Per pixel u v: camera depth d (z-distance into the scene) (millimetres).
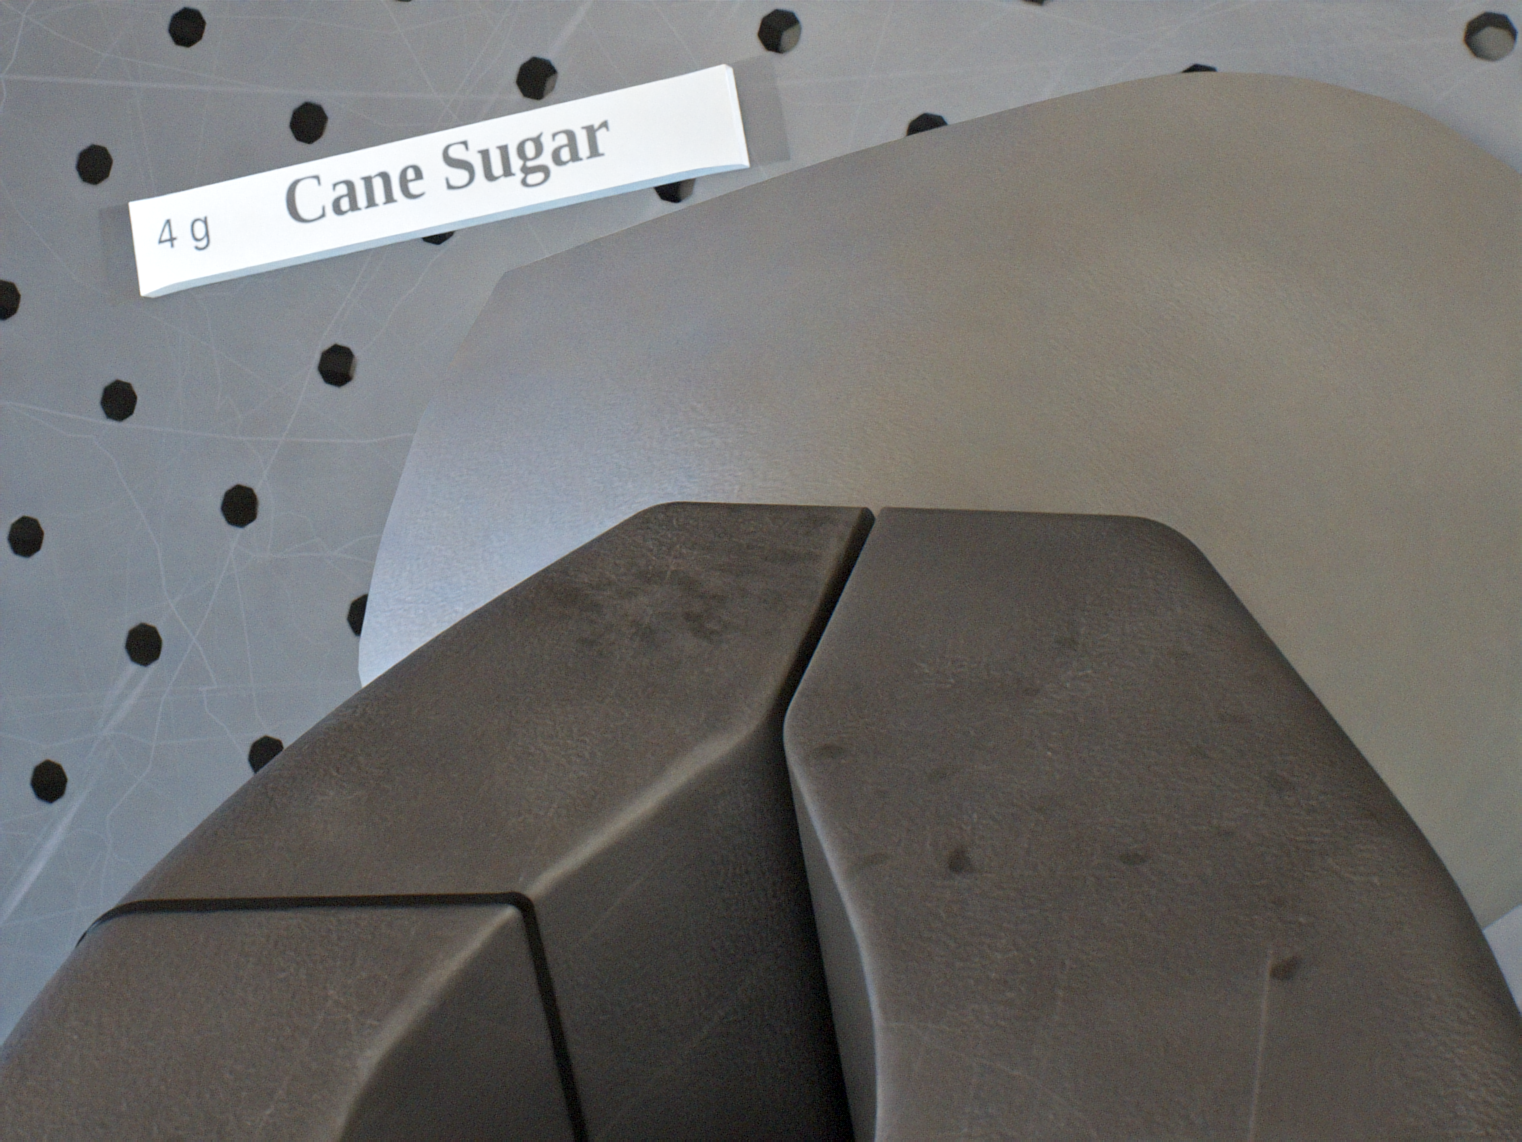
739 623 141
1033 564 143
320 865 124
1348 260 250
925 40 379
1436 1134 99
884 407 202
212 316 414
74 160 427
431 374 400
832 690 133
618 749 130
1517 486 250
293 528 405
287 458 407
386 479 400
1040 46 373
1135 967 109
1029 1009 108
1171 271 235
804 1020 139
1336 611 216
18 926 413
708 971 132
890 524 149
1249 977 108
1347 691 215
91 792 411
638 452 210
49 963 410
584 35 398
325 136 411
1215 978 108
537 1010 122
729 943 133
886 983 111
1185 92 283
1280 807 119
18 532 425
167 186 420
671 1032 130
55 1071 114
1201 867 115
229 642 406
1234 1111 101
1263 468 217
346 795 130
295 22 416
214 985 117
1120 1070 104
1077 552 143
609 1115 128
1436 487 236
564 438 223
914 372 208
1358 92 286
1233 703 127
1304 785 120
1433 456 238
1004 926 113
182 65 422
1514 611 243
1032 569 142
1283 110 278
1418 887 112
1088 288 229
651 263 276
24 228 428
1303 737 124
